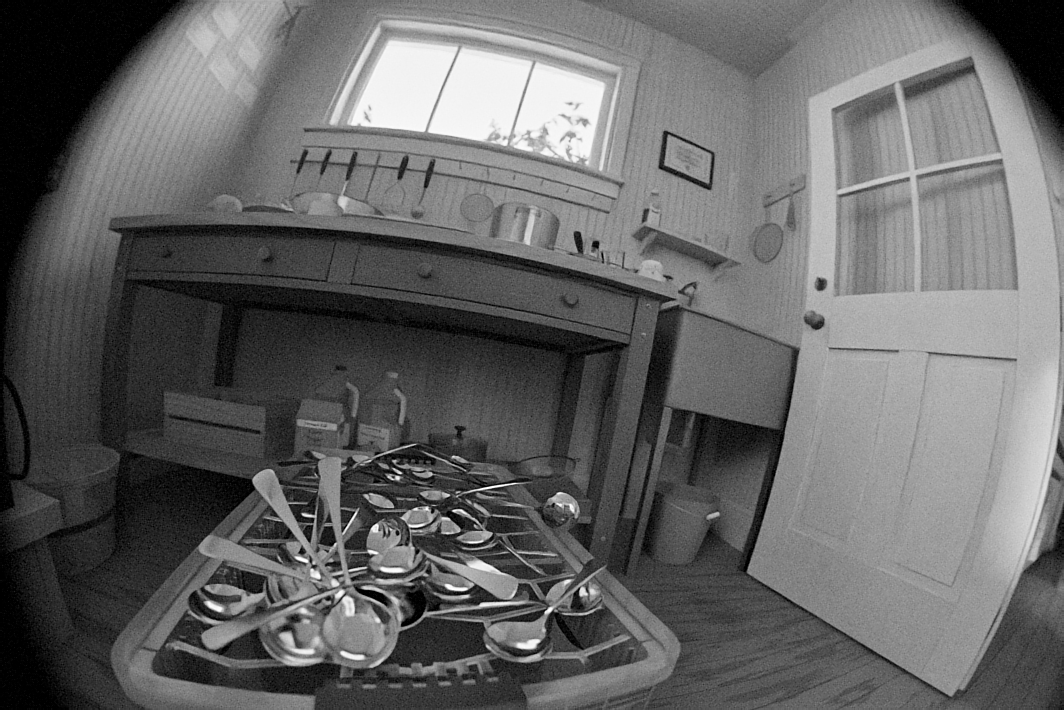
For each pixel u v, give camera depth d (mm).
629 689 233
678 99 1424
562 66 1335
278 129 1016
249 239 616
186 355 1018
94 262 474
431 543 587
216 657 148
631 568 1121
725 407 1102
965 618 525
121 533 547
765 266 1526
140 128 436
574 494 1168
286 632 187
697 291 1395
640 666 259
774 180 1441
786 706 572
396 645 362
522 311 827
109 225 437
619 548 1341
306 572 223
